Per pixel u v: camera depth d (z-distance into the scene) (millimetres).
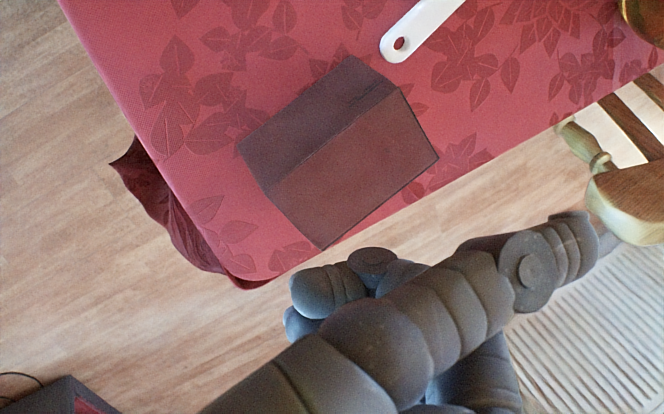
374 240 1398
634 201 345
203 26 204
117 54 195
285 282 1352
